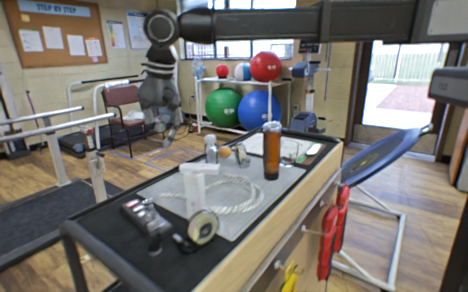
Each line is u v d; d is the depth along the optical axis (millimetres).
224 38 508
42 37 3611
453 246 1010
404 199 2284
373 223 1989
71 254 618
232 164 888
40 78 3685
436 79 707
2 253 1767
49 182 2813
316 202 814
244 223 585
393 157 1333
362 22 509
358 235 1868
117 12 4391
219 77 4008
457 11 506
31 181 2851
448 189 2422
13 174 3041
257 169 845
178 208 650
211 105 3966
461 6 504
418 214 2078
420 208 2153
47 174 3006
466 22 514
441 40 524
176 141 3960
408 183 2544
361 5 498
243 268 522
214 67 4556
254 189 707
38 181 2845
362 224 1982
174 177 810
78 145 3428
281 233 660
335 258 1672
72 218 617
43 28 3603
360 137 3558
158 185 765
